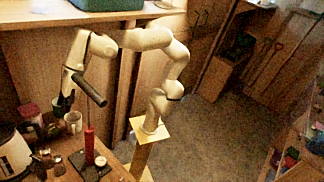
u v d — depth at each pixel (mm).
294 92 2972
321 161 1256
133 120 1216
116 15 632
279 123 2807
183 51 818
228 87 3207
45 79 934
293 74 2891
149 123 1114
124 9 678
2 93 816
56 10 535
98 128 1558
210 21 2045
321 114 1776
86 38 575
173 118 2504
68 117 927
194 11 1664
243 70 3373
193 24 1789
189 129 2422
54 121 961
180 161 2014
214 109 2898
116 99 1456
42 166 684
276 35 2818
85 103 1260
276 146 2329
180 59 839
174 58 842
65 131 933
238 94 3449
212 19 2055
